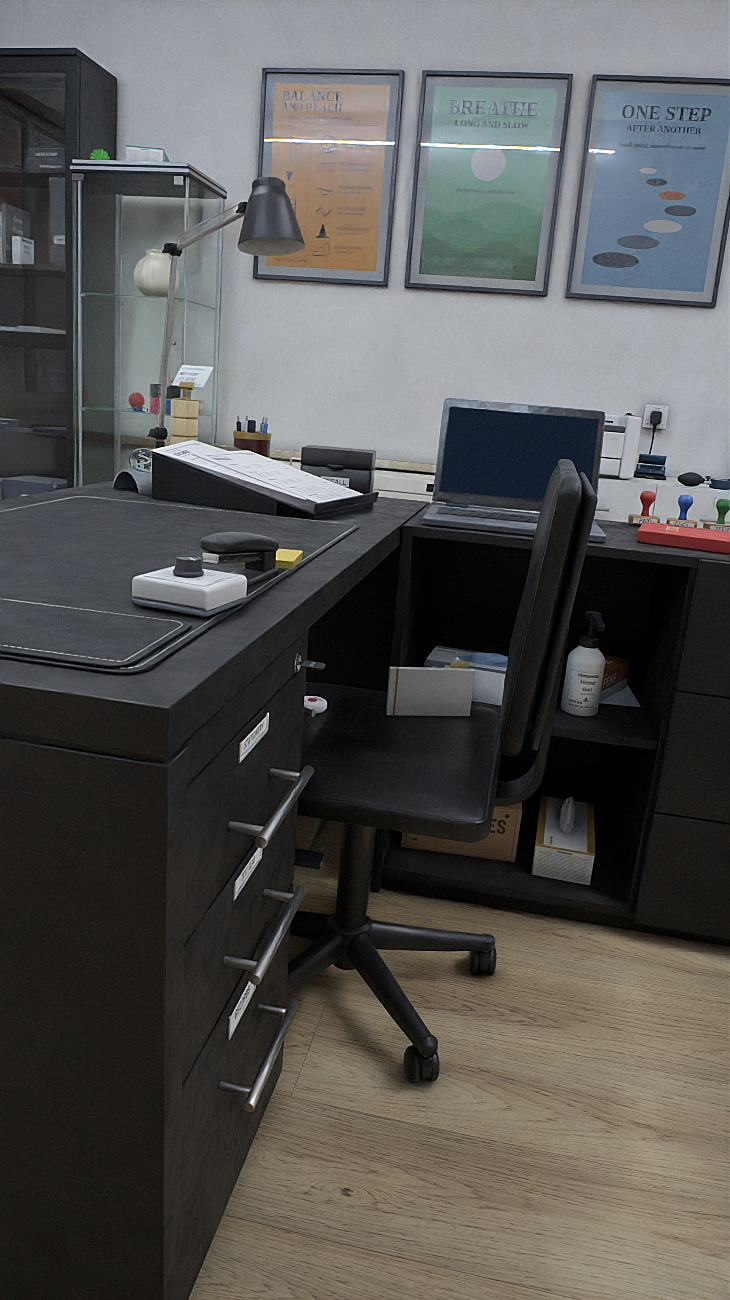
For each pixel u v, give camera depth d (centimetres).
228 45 314.6
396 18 301.9
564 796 202.0
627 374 317.2
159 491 160.6
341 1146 114.1
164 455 158.5
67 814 64.3
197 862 74.7
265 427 188.5
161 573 85.4
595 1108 123.7
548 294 315.5
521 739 107.3
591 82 295.4
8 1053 71.6
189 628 78.2
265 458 180.7
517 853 181.7
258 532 132.3
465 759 126.2
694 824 155.5
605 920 168.0
